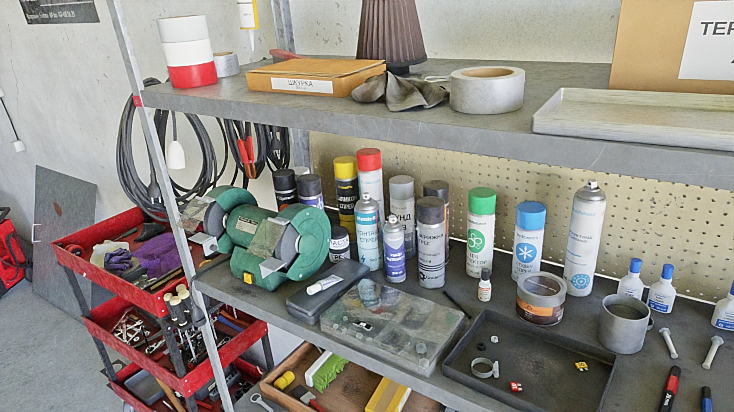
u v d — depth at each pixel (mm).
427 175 1327
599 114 635
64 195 3039
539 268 1150
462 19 1176
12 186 3735
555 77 878
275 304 1151
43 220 3225
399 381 943
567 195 1121
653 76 673
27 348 2824
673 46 647
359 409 1488
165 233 2049
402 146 1335
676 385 838
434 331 1024
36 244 3305
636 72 682
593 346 910
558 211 1149
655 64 666
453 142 657
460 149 655
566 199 1126
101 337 2027
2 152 3544
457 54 1220
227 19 1642
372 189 1252
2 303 3273
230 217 1207
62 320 3050
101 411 2352
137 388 2281
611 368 893
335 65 924
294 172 1333
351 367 1652
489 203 1099
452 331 1020
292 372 1651
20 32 2580
